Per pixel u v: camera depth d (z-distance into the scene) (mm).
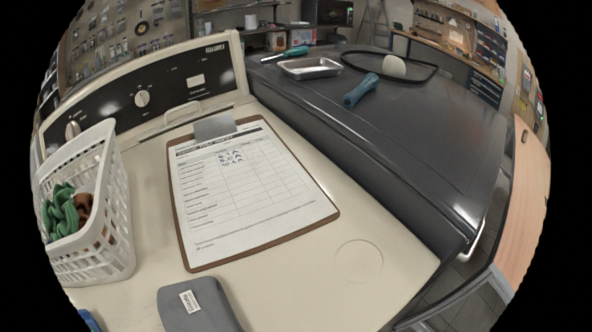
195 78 526
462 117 431
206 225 301
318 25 2847
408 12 2856
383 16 3351
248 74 609
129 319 170
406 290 225
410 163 305
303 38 2893
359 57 720
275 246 286
